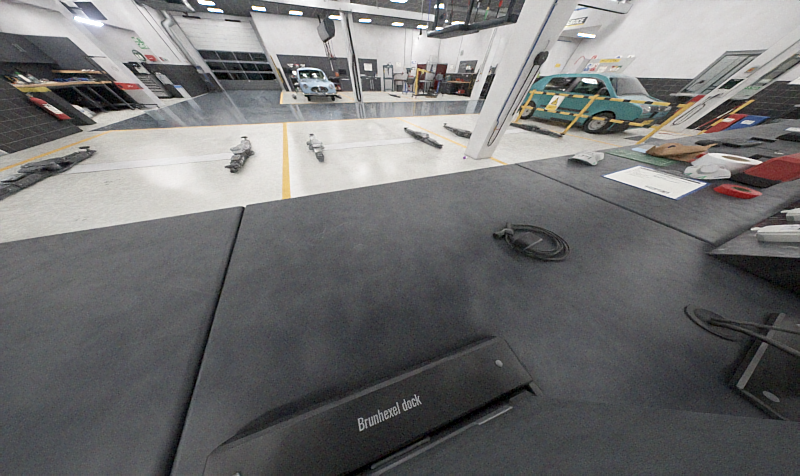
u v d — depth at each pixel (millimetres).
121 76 5592
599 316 269
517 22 1896
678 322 265
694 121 4949
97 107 5342
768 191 594
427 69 13780
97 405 188
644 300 291
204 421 181
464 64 11573
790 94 4282
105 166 2597
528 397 176
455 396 180
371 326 252
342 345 234
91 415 182
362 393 181
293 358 222
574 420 104
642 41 5734
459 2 7176
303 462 148
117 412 184
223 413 185
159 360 217
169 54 8281
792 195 577
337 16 9458
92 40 4994
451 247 370
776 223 433
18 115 3129
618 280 318
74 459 162
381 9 6300
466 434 149
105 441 170
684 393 205
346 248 362
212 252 346
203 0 7769
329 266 327
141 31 7088
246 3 7969
